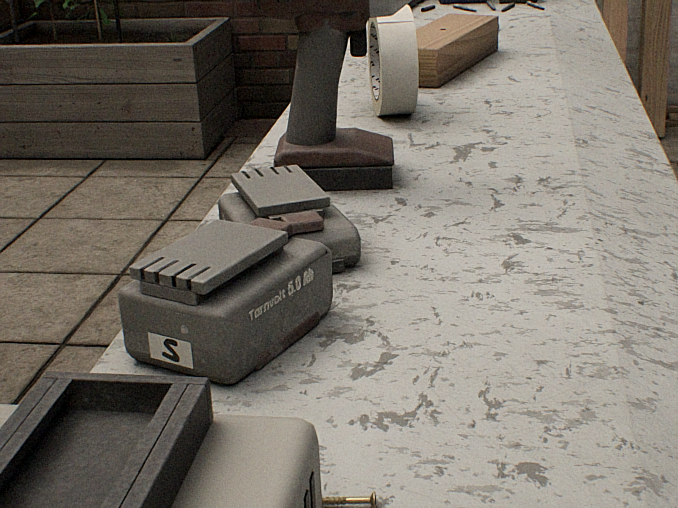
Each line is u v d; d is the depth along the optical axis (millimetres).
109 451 393
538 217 802
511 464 500
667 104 4485
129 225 3555
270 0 826
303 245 636
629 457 501
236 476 384
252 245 600
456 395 562
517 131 1020
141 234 3474
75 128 4249
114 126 4221
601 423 530
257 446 402
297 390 573
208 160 4225
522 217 804
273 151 990
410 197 856
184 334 573
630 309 658
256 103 4748
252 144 4400
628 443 512
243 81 4718
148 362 601
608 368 582
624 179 909
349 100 1158
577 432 523
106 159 4299
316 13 834
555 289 681
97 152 4276
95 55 4116
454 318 647
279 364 602
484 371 585
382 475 496
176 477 373
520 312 652
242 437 409
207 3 4602
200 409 401
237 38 4646
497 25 1352
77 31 4667
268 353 598
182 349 577
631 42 4404
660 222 827
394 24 1031
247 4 4578
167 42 4363
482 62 1309
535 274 704
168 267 575
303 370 594
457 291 684
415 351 610
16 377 2595
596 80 1250
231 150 4330
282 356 610
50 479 377
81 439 402
